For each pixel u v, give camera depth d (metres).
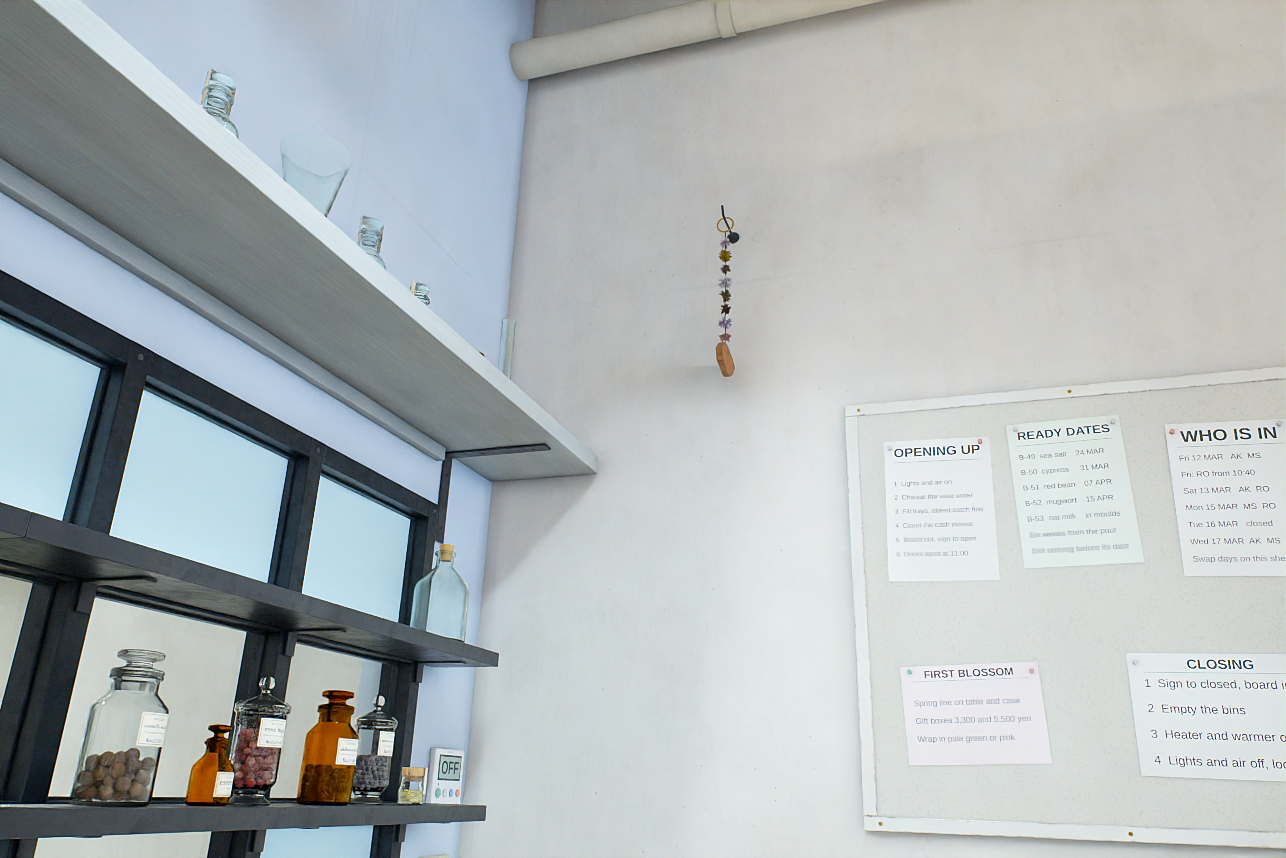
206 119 1.118
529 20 2.803
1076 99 2.186
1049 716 1.755
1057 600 1.819
